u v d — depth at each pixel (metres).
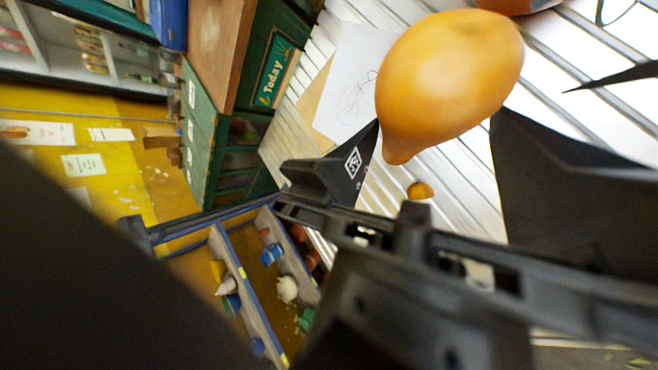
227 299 0.884
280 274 1.352
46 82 1.069
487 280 0.305
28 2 0.837
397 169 0.365
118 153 1.188
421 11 0.281
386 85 0.074
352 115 0.400
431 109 0.066
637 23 0.173
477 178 0.283
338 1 0.365
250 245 1.351
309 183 0.081
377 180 0.409
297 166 0.071
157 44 1.244
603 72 0.191
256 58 0.501
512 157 0.066
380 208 0.411
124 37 1.091
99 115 1.252
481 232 0.299
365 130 0.103
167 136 0.929
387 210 0.400
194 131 0.756
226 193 1.033
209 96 0.585
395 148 0.114
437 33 0.059
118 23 1.094
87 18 0.979
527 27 0.217
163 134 0.916
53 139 1.021
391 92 0.073
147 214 1.078
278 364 0.772
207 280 1.056
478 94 0.058
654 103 0.176
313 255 1.447
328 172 0.075
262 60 0.516
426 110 0.067
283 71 0.585
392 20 0.310
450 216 0.321
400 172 0.362
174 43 0.594
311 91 0.463
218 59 0.496
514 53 0.055
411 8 0.289
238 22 0.395
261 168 1.052
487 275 0.304
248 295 0.867
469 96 0.059
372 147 0.113
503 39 0.055
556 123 0.220
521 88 0.232
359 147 0.096
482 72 0.056
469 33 0.059
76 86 1.162
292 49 0.540
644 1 0.172
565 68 0.213
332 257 0.564
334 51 0.393
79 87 1.174
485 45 0.056
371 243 0.056
